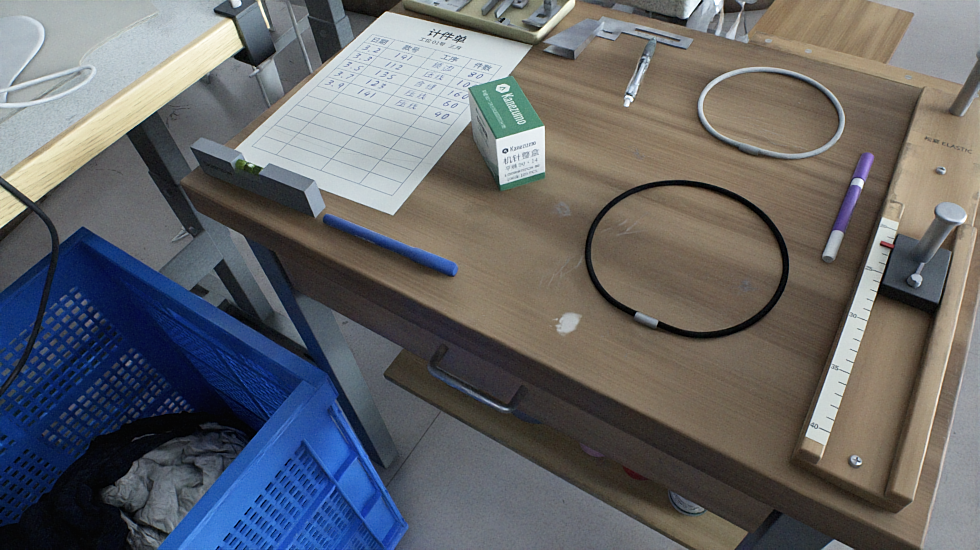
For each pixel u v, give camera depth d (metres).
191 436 0.911
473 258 0.564
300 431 0.705
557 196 0.602
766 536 0.540
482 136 0.611
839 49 1.182
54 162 0.689
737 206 0.578
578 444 1.036
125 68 0.762
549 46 0.749
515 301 0.533
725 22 2.044
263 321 1.403
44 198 1.775
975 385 1.229
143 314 1.003
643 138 0.642
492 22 0.765
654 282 0.534
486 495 1.178
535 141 0.578
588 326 0.512
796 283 0.522
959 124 0.601
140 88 0.742
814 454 0.409
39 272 0.836
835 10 1.261
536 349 0.503
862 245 0.540
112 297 0.946
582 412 0.569
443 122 0.681
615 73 0.711
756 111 0.655
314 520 0.849
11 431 0.884
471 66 0.739
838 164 0.600
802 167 0.601
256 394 0.942
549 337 0.509
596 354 0.496
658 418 0.460
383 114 0.697
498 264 0.558
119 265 0.832
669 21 1.990
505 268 0.555
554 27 0.776
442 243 0.578
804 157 0.605
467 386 0.601
